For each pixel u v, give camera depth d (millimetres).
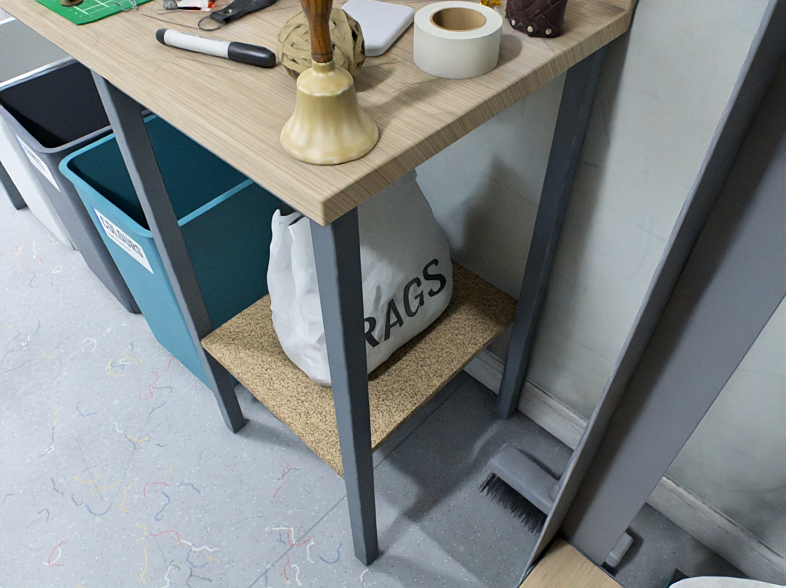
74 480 1225
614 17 687
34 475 1232
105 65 628
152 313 1310
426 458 1259
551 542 440
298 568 1112
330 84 475
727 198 220
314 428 948
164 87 584
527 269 1011
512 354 1170
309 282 850
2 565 1112
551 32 644
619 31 708
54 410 1335
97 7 702
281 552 1131
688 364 275
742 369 877
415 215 955
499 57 622
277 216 849
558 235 956
